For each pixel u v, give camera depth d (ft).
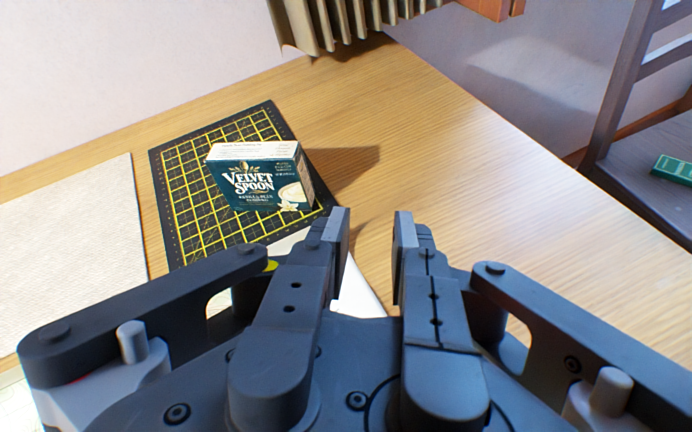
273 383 0.173
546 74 3.569
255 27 2.160
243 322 0.355
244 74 2.318
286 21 2.059
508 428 0.186
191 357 0.304
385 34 2.365
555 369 0.264
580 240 1.265
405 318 0.236
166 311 0.274
